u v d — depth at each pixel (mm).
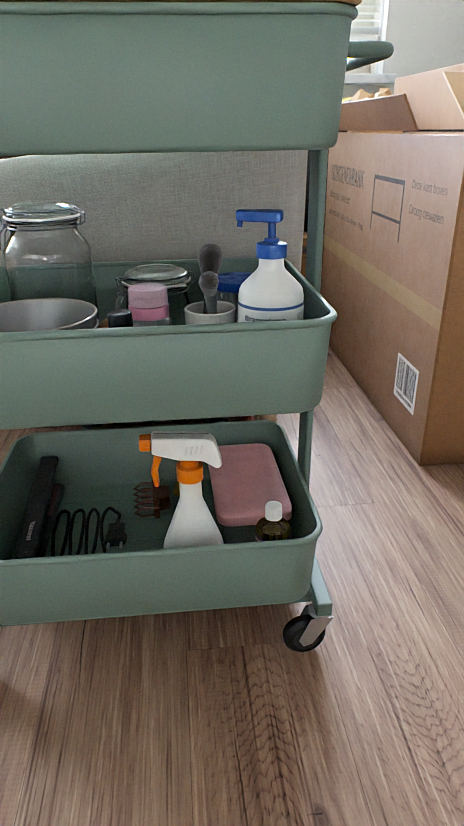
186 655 832
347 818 632
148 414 629
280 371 619
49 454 996
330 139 536
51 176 846
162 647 845
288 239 926
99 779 674
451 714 742
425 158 1168
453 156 1054
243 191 884
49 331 574
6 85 484
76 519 938
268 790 660
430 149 1144
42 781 673
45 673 808
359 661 818
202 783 669
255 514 815
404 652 831
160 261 875
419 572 979
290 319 626
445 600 921
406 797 651
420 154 1191
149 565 714
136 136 511
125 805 648
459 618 887
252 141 522
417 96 1645
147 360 599
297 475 856
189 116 508
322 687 781
